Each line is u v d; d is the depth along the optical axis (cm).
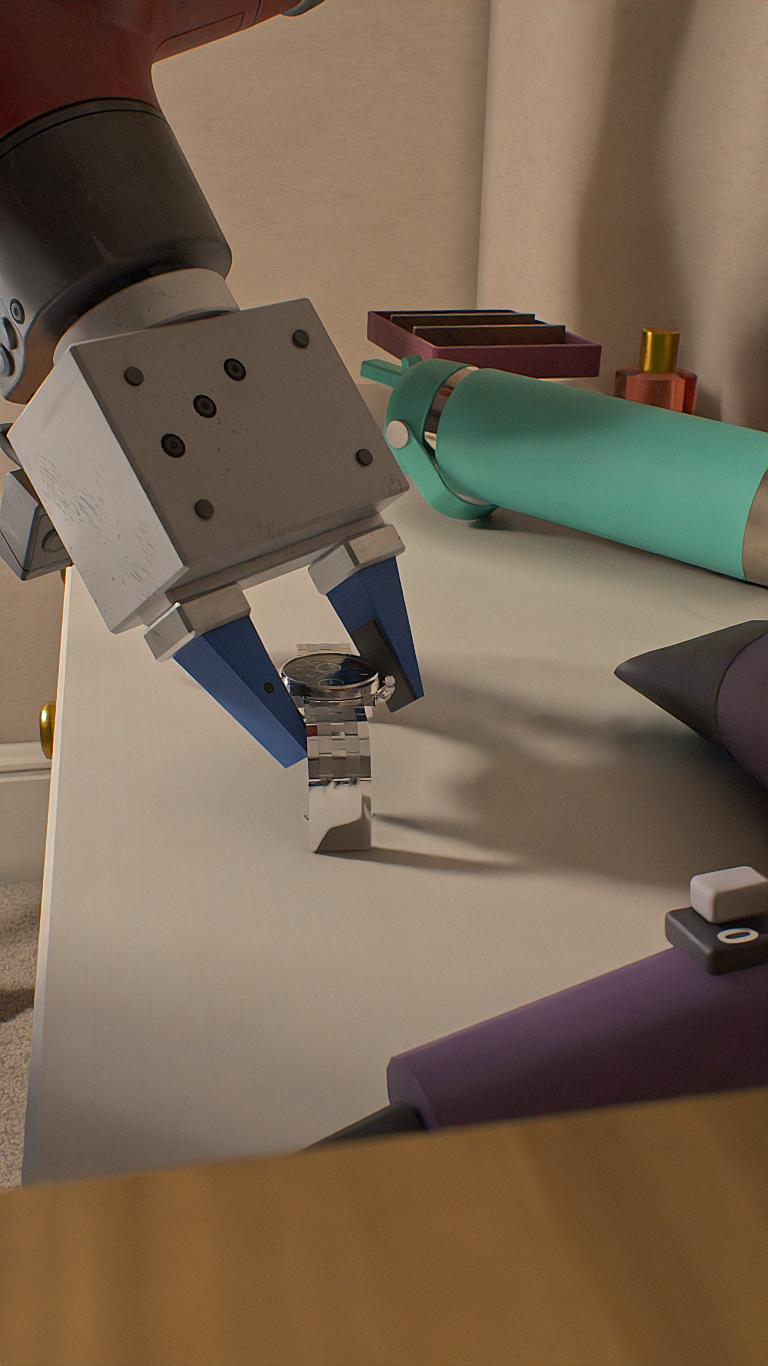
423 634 57.7
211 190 148.2
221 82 144.0
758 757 41.1
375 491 43.9
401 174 151.7
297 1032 32.1
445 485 71.5
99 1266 7.2
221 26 47.2
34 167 40.4
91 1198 7.6
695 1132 8.2
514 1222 7.5
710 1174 7.9
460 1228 7.4
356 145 149.4
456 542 70.7
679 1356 6.7
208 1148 28.4
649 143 106.3
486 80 149.4
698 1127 8.2
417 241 155.0
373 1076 30.7
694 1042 26.6
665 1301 7.0
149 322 41.0
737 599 62.9
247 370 42.5
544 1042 26.2
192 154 146.3
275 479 41.6
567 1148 8.1
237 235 150.7
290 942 35.7
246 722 41.9
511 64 140.3
